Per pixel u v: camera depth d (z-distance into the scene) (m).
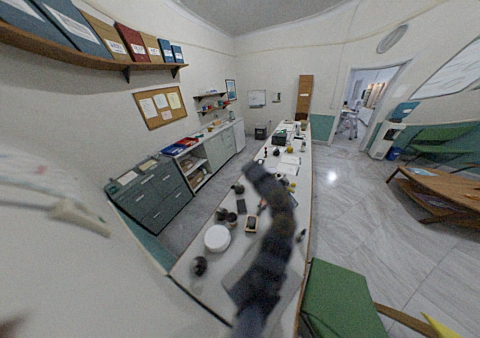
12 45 0.675
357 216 1.432
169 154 1.599
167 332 0.189
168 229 1.598
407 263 0.913
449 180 1.216
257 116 3.733
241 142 3.283
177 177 1.664
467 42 1.439
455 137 1.776
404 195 1.525
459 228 1.125
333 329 0.477
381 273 0.879
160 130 1.703
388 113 2.045
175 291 0.379
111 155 1.176
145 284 0.284
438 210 1.148
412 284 0.819
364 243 1.128
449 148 1.757
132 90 1.204
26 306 0.136
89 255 0.227
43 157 0.590
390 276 0.857
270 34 2.213
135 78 1.188
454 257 0.946
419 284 0.820
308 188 0.849
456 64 1.513
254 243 0.583
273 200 0.249
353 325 0.481
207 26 1.808
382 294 0.785
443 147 1.806
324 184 2.032
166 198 1.552
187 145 1.738
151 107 1.476
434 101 1.711
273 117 3.523
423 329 0.518
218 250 0.534
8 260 0.162
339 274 0.664
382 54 1.649
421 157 2.139
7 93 0.680
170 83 1.628
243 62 2.885
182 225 1.646
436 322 0.489
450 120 1.768
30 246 0.184
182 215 1.792
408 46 1.536
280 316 0.331
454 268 0.895
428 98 1.713
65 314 0.141
